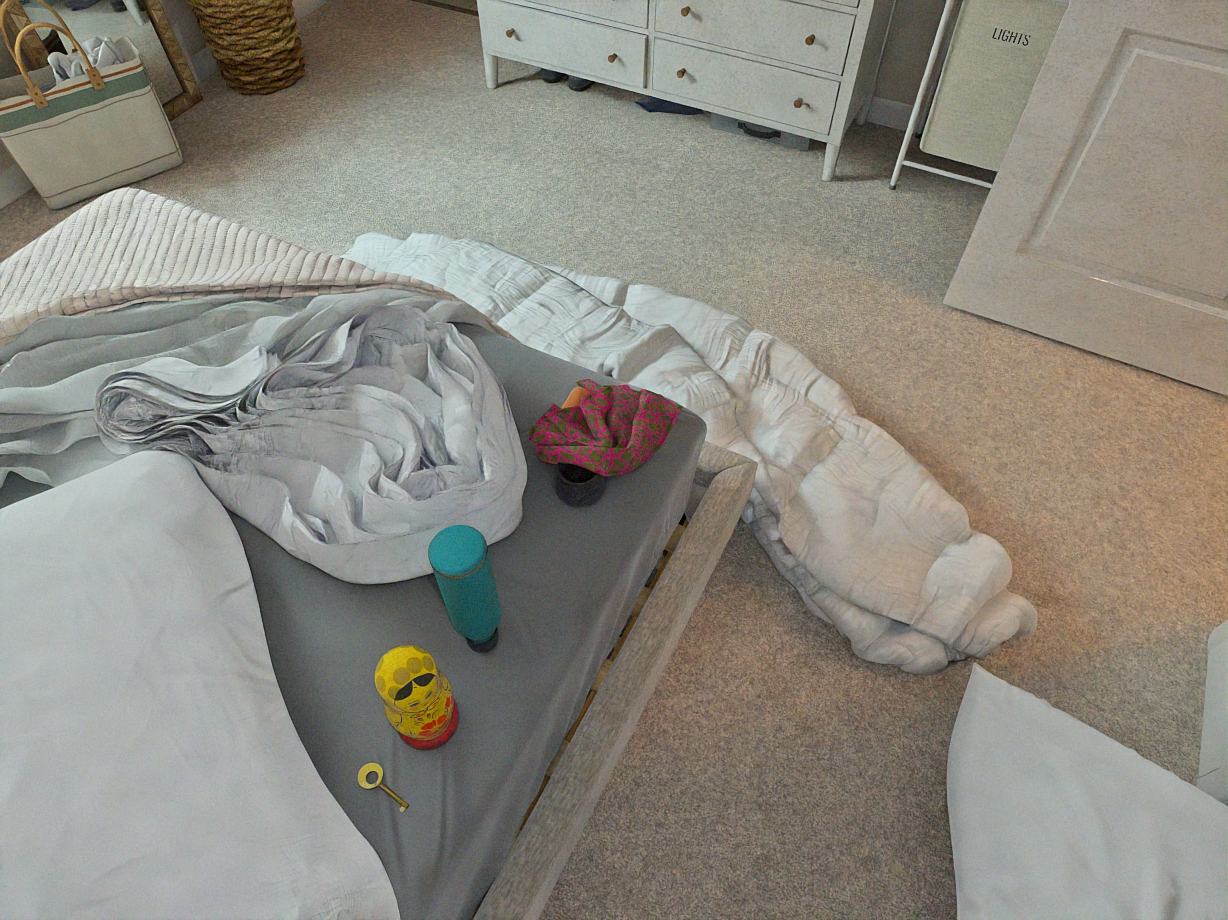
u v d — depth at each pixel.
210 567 1.160
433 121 2.918
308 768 1.031
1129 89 1.699
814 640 1.690
